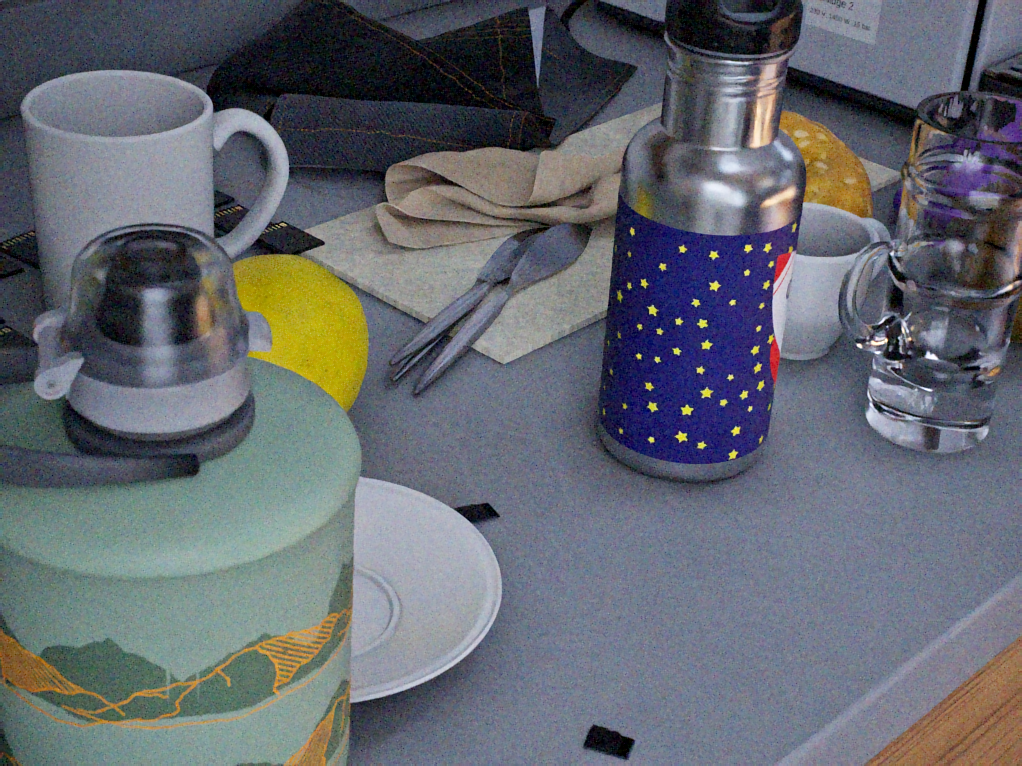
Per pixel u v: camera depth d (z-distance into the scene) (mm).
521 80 1039
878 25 1034
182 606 396
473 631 586
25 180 916
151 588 392
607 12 1175
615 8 1170
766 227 649
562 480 703
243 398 415
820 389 779
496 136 924
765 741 577
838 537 681
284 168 806
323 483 414
